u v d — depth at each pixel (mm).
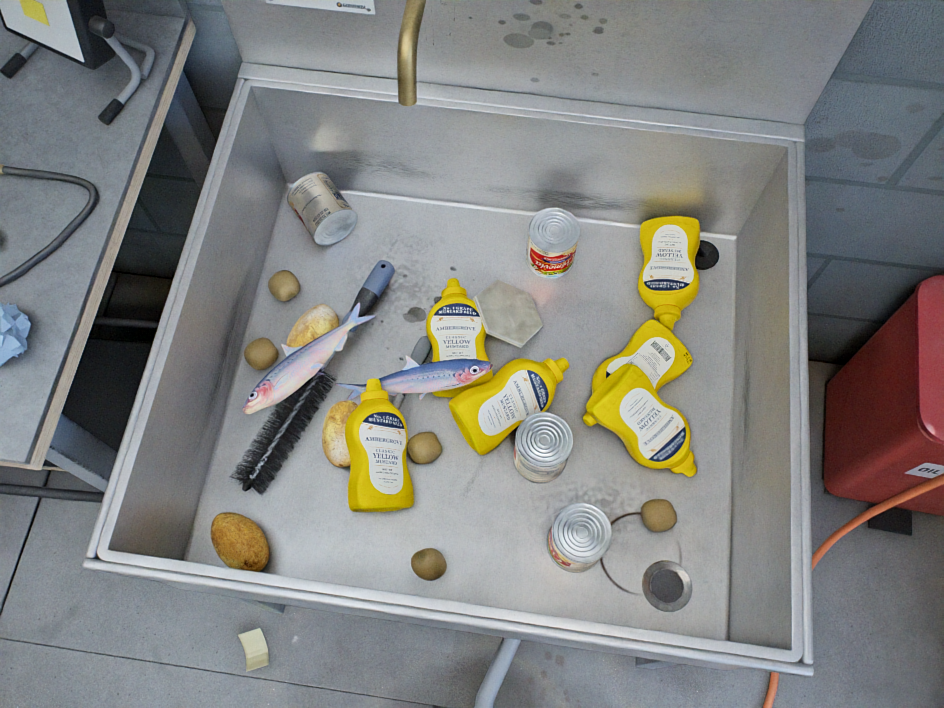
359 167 1363
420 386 1214
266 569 1181
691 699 1641
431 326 1278
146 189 1639
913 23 1015
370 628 1694
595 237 1393
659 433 1182
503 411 1207
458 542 1196
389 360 1307
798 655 902
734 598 1141
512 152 1268
